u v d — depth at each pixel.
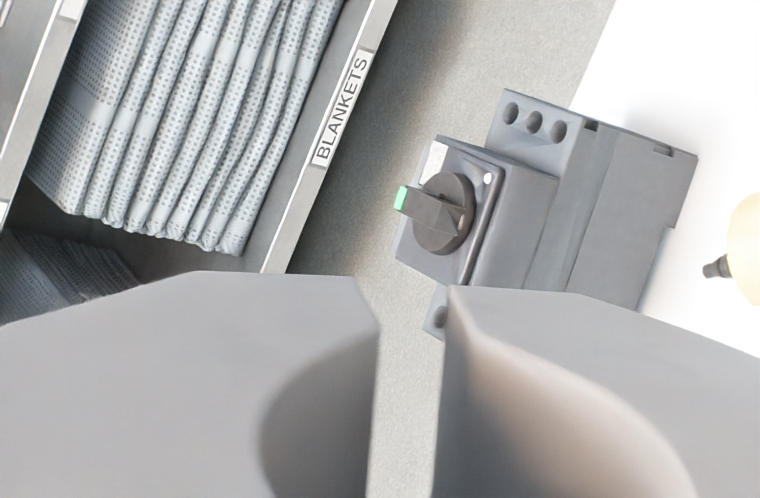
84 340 0.119
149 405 0.106
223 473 0.097
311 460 0.122
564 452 0.121
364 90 2.324
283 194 2.093
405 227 0.613
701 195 0.619
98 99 1.957
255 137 2.082
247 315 0.133
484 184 0.584
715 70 0.625
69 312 0.130
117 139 1.976
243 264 2.132
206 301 0.138
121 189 2.005
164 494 0.094
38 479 0.094
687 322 0.612
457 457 0.137
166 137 2.012
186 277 0.149
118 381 0.110
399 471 2.112
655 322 0.142
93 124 1.960
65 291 2.160
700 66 0.631
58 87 2.041
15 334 0.120
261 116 2.077
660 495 0.106
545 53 2.050
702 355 0.129
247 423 0.104
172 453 0.099
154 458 0.098
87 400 0.106
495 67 2.118
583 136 0.592
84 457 0.097
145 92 1.978
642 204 0.614
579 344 0.130
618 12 0.671
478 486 0.133
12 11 1.927
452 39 2.196
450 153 0.602
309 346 0.122
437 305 0.630
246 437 0.102
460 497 0.136
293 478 0.118
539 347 0.128
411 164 2.212
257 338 0.124
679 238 0.623
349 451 0.130
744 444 0.106
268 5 2.001
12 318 2.221
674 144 0.634
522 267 0.594
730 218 0.552
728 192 0.609
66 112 2.013
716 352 0.131
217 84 2.013
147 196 2.028
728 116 0.616
